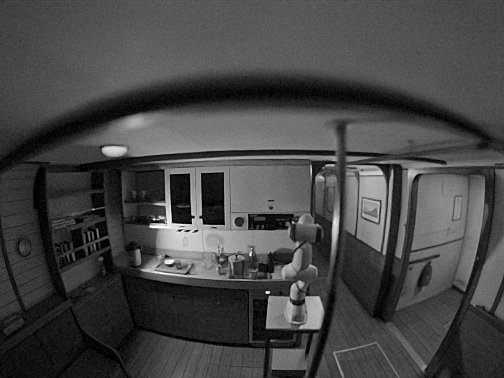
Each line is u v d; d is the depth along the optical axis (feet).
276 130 2.265
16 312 1.585
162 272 5.892
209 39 0.639
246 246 7.000
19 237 2.435
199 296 5.690
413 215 5.261
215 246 7.095
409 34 0.397
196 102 1.134
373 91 0.992
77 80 0.686
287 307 4.094
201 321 5.762
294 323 3.580
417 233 5.918
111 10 0.347
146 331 6.085
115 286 5.401
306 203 5.667
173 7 0.428
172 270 6.043
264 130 2.273
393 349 4.170
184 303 5.745
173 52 0.697
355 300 7.873
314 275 3.743
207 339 5.827
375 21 0.415
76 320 3.276
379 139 2.340
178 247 7.226
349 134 2.250
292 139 2.789
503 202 1.360
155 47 0.635
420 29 0.336
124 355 4.520
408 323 5.117
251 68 0.892
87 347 3.387
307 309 4.062
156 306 5.867
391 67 0.675
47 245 3.250
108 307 4.808
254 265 6.502
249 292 5.517
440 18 0.219
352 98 1.052
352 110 1.147
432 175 5.655
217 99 1.123
